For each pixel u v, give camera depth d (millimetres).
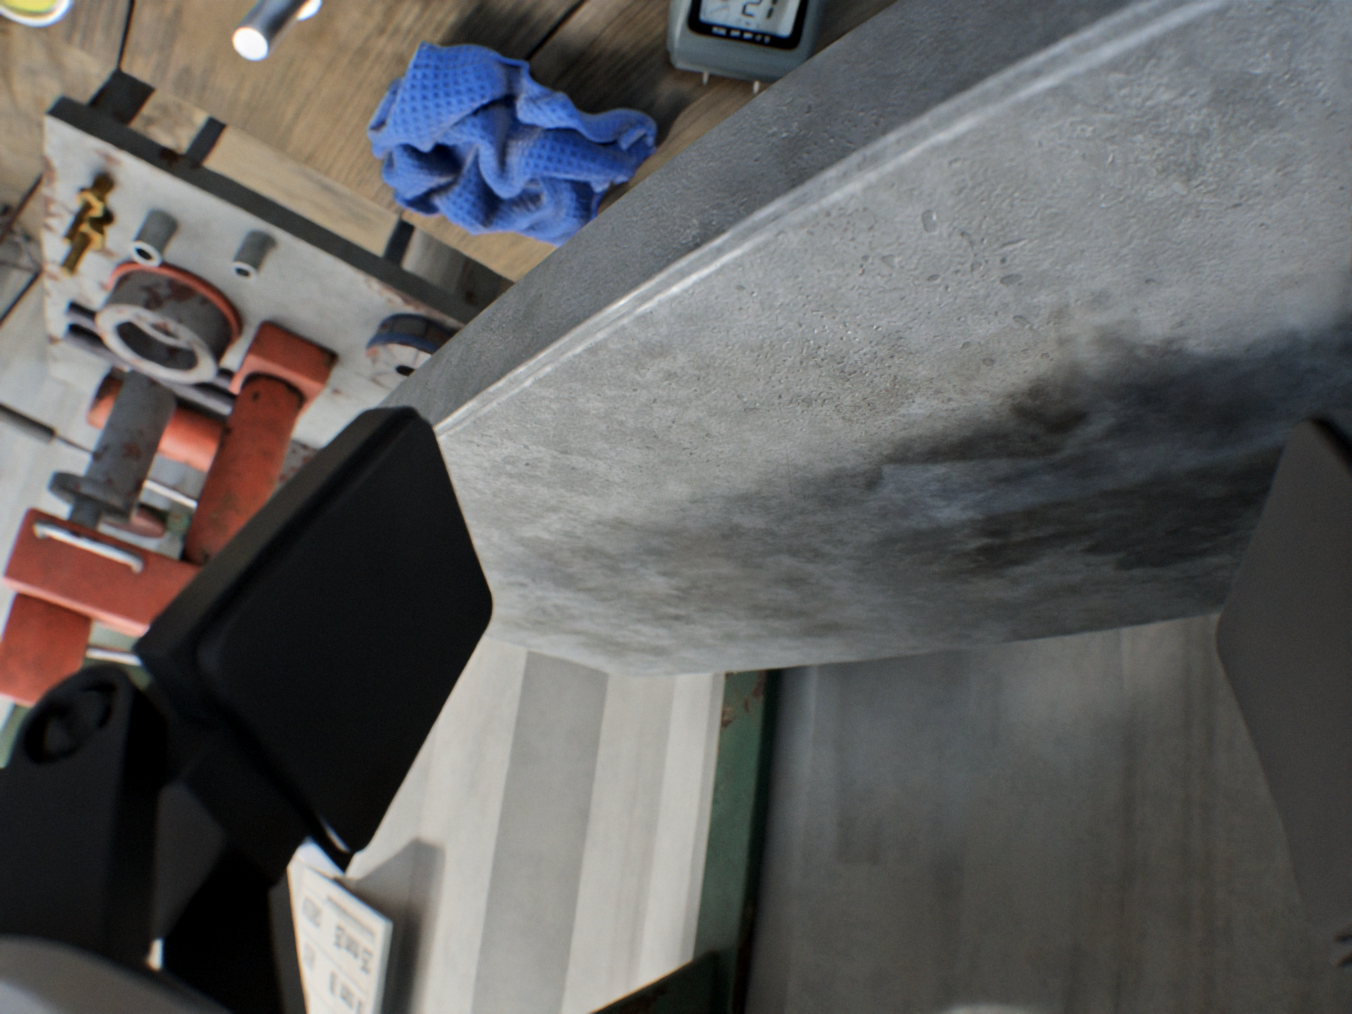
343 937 630
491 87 304
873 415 129
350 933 620
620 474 167
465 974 472
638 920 415
